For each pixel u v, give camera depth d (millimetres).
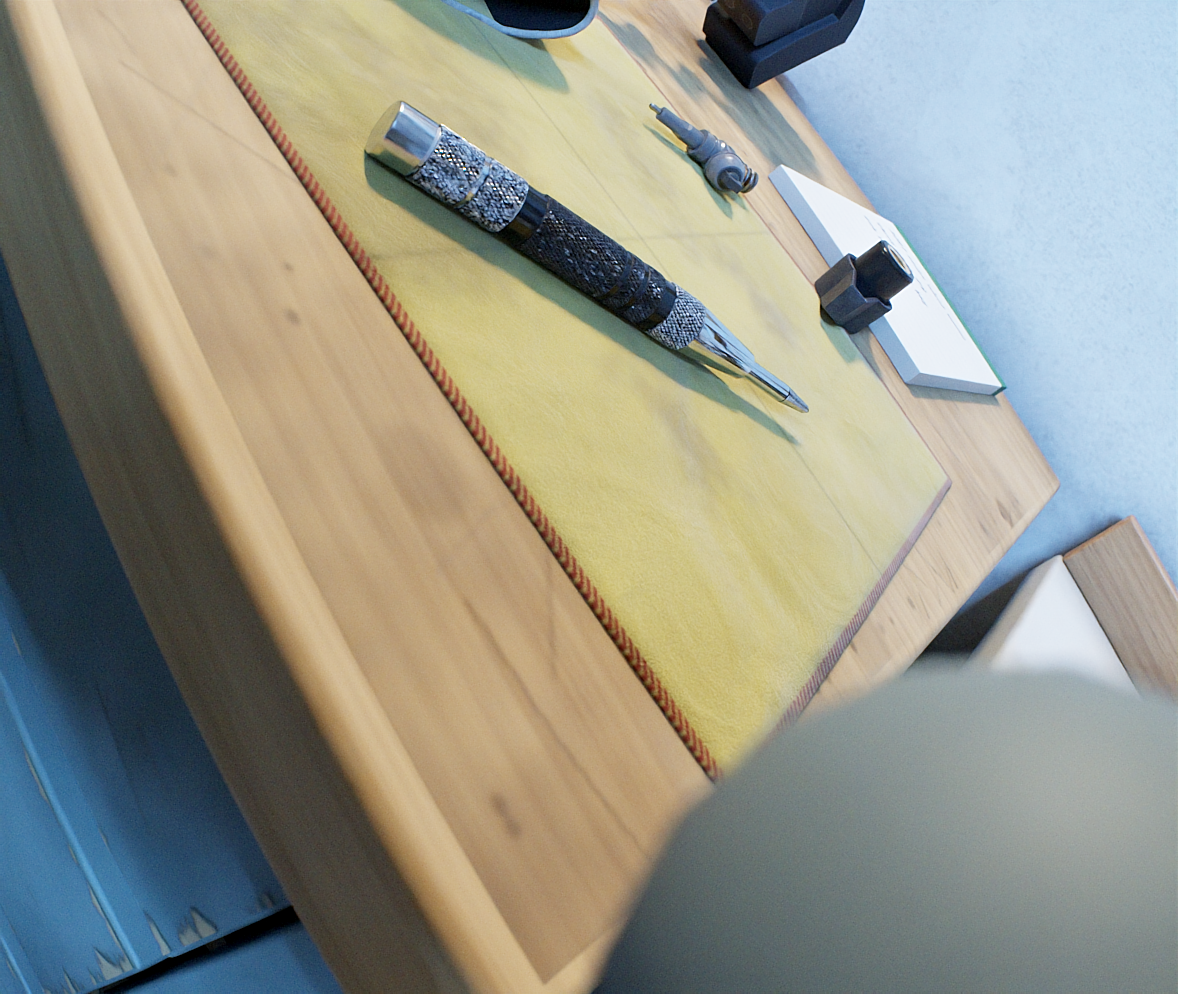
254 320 141
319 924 122
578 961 118
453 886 112
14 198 141
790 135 481
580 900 124
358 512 135
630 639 160
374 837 112
